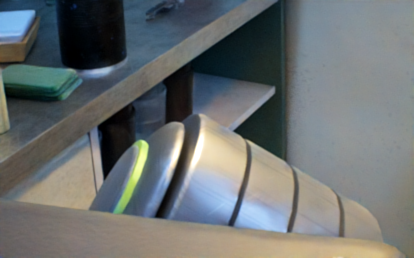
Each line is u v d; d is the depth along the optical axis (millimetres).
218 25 1382
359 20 1660
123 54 1206
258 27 1751
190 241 204
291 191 309
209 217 285
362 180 1813
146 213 286
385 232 1838
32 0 1529
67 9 1148
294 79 1793
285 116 1843
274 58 1763
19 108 1089
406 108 1688
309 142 1841
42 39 1328
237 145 314
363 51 1684
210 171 294
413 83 1657
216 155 300
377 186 1800
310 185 323
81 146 1140
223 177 295
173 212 281
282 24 1725
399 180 1766
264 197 299
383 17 1631
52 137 1037
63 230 210
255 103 1715
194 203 285
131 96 1185
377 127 1741
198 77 1850
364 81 1712
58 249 202
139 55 1241
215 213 286
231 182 295
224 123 1637
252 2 1483
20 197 1038
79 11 1143
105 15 1155
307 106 1805
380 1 1620
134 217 217
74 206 1150
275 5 1709
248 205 294
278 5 1705
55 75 1125
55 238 207
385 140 1744
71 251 201
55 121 1048
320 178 1865
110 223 212
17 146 989
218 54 1828
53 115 1064
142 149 316
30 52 1277
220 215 287
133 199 295
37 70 1145
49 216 216
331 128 1798
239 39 1786
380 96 1707
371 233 318
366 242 202
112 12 1162
